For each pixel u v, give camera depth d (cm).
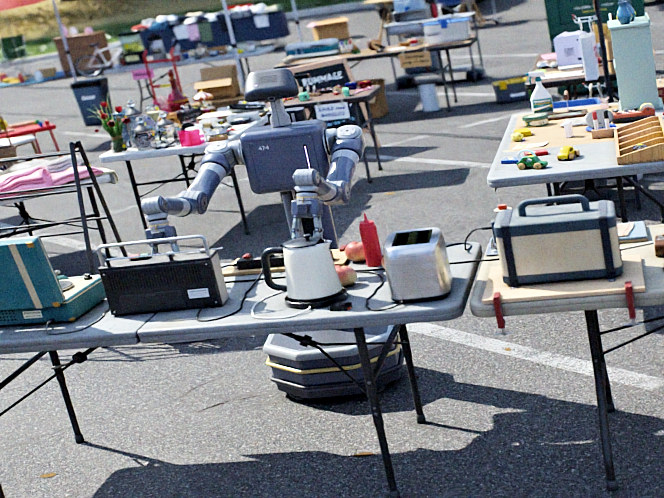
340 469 409.9
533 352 495.3
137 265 380.8
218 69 1280.1
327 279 366.6
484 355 499.9
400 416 448.3
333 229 479.6
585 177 512.1
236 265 421.8
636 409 424.7
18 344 377.2
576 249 347.7
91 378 541.5
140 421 480.5
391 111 1259.2
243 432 454.3
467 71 1414.9
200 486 412.2
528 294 345.8
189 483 415.9
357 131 445.8
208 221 841.5
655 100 634.1
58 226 899.3
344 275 381.7
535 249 349.8
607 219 343.0
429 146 1016.7
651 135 531.5
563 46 871.6
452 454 409.2
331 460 418.2
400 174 912.7
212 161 446.8
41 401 520.4
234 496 400.7
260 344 555.6
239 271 417.8
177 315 379.8
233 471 420.6
